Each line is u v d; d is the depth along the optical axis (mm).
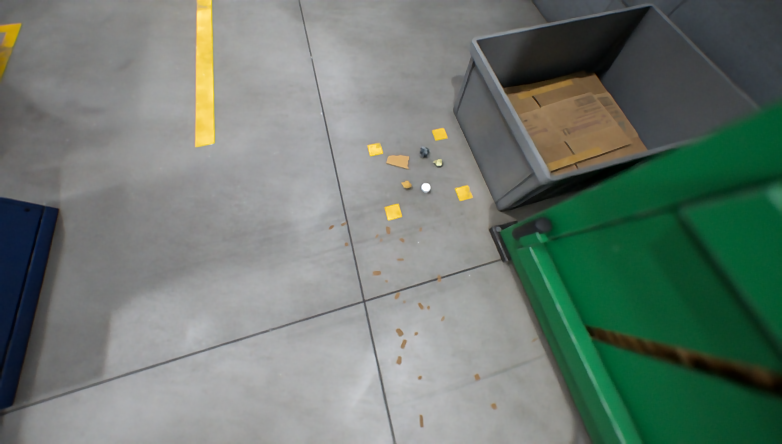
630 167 616
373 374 567
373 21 1004
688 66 616
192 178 739
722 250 207
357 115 832
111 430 525
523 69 750
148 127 803
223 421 533
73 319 600
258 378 561
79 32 956
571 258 427
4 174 736
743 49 551
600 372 413
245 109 835
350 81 886
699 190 233
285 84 877
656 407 344
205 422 532
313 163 763
